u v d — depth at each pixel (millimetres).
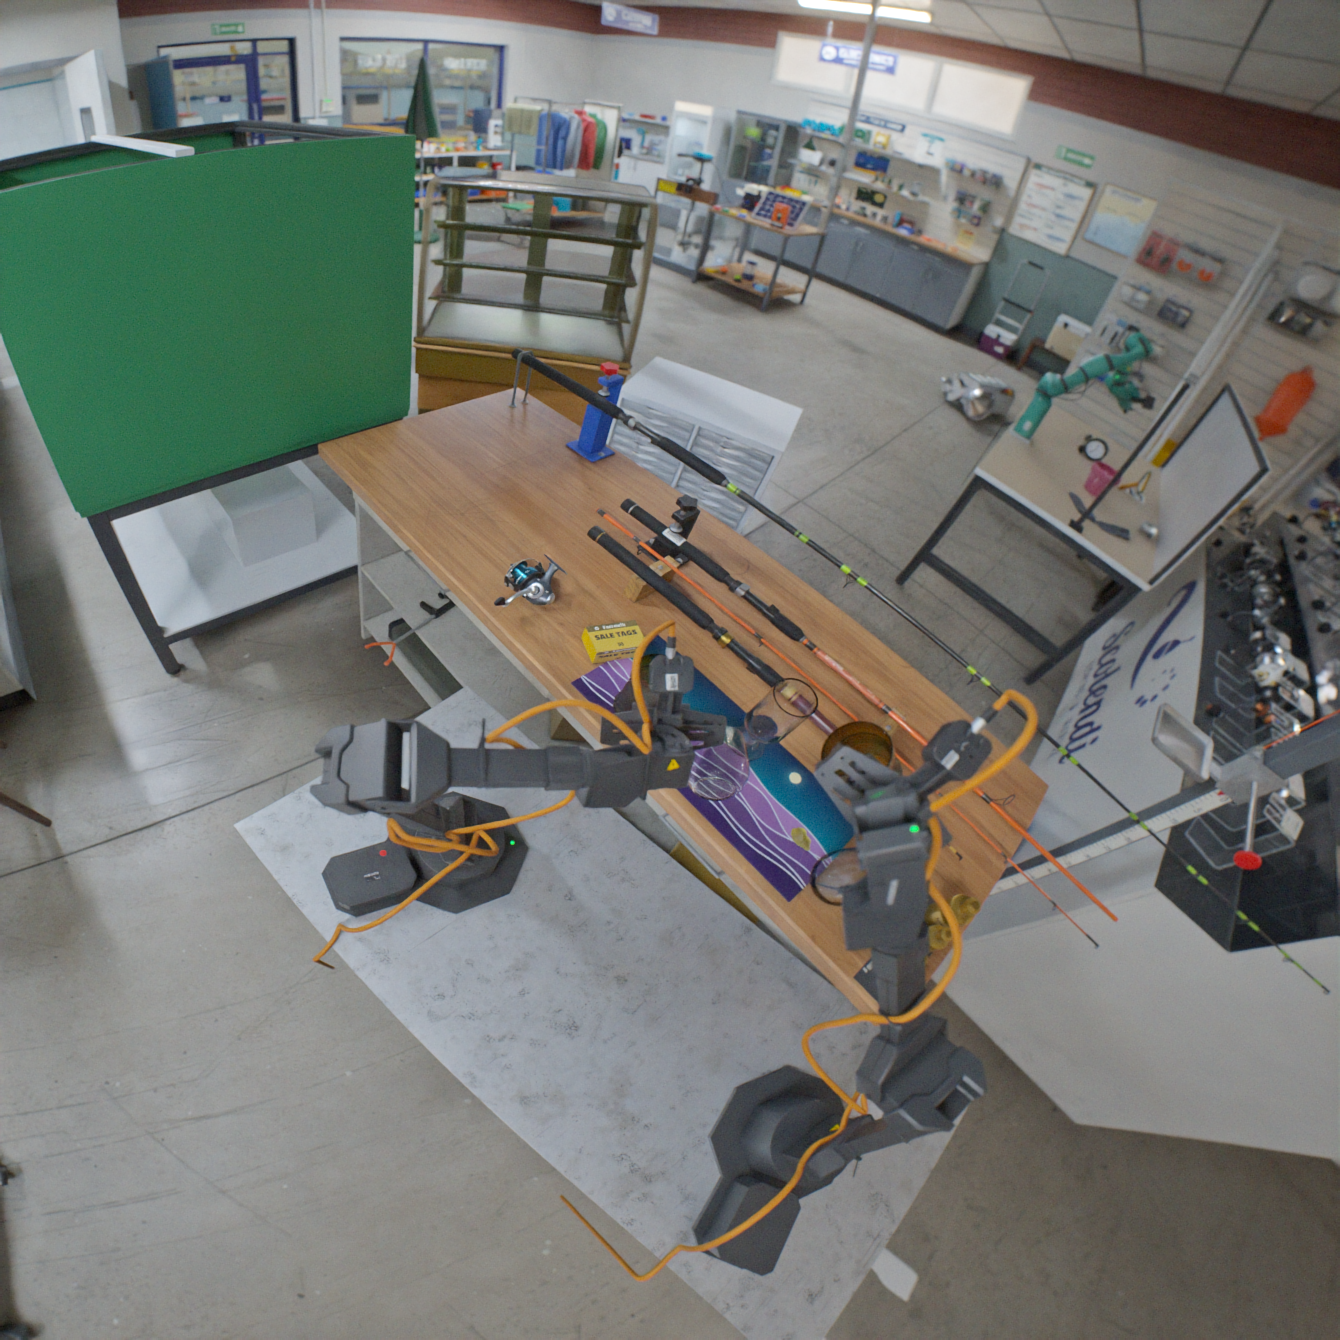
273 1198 762
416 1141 882
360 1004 1171
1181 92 1988
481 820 818
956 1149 621
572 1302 539
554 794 919
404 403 1675
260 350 1349
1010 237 3852
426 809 697
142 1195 740
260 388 1416
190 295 1180
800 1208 331
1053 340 3691
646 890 775
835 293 5228
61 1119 868
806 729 843
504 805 909
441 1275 611
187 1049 1057
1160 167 2389
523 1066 579
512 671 1505
